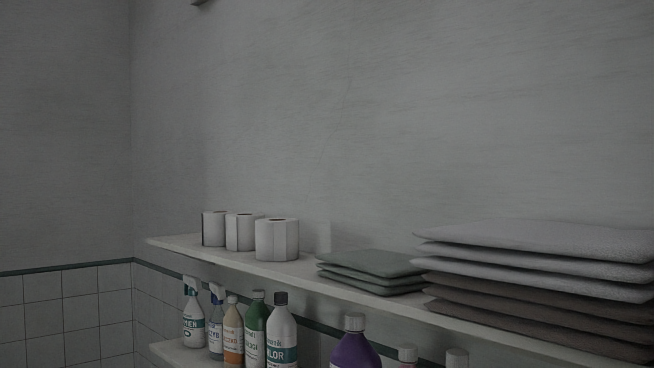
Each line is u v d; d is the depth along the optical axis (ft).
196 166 6.584
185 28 6.702
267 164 5.360
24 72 7.365
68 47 7.714
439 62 3.668
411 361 3.453
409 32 3.866
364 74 4.242
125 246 8.305
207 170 6.362
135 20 8.026
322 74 4.645
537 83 3.120
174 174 7.097
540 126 3.116
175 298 7.155
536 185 3.148
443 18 3.627
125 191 8.286
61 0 7.634
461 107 3.541
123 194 8.268
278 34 5.137
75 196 7.830
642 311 2.004
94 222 8.007
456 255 2.595
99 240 8.058
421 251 2.753
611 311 2.067
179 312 7.073
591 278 2.171
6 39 7.213
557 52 3.018
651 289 2.038
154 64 7.505
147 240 5.892
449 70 3.605
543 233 2.535
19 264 7.386
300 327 4.980
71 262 7.815
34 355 7.501
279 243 4.351
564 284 2.190
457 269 2.583
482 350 3.476
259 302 4.881
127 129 8.281
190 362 5.405
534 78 3.133
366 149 4.255
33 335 7.489
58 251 7.701
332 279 3.664
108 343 8.145
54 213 7.656
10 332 7.306
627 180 2.751
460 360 3.084
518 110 3.221
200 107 6.449
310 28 4.752
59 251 7.709
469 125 3.498
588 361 2.183
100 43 7.993
